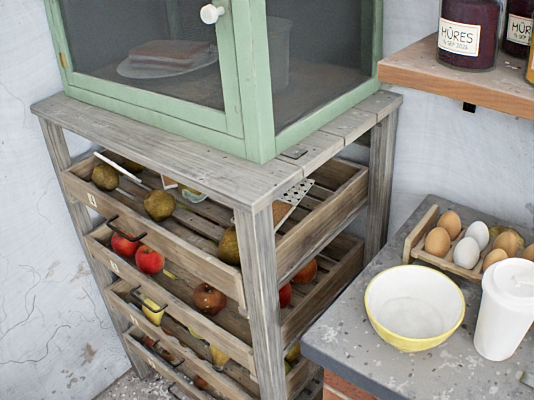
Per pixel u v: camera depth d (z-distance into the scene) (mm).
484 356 591
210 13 550
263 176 648
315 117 738
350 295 720
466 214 866
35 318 1216
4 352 1154
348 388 738
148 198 926
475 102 513
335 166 1021
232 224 942
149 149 744
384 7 808
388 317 653
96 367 1464
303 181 1036
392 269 654
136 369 1524
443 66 555
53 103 985
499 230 808
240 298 756
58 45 928
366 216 1094
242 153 686
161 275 1122
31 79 1002
